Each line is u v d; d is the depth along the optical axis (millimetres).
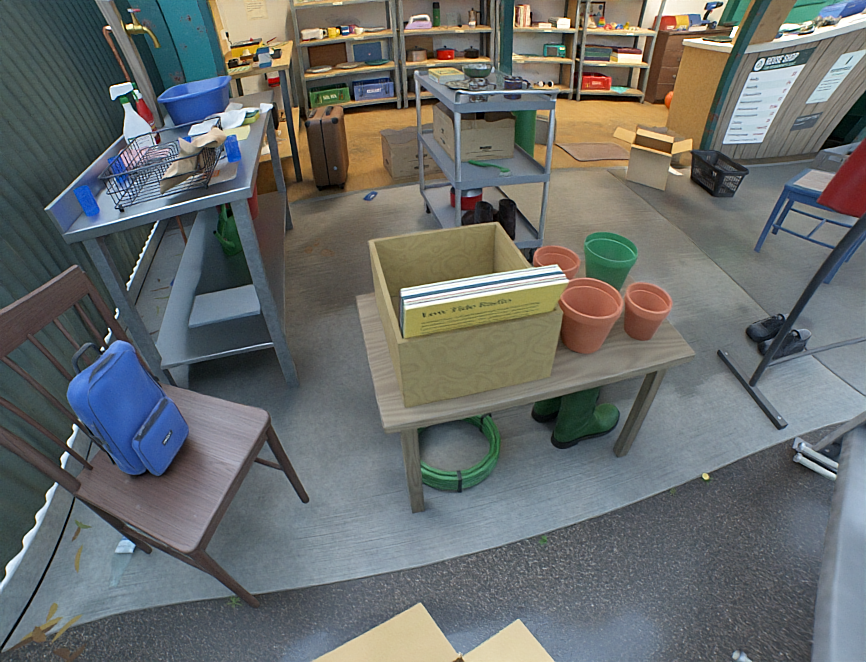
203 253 2125
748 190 3163
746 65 3076
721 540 1269
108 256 1261
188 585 1234
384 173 3254
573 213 2764
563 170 3254
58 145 1710
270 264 2008
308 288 2282
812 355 1842
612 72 4981
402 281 1301
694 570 1211
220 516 1008
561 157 3453
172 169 1153
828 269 1262
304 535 1376
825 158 3376
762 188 3204
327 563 1309
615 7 4433
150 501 961
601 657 1065
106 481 995
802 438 1517
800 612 1110
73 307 1681
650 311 1096
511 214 2147
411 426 1044
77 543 1318
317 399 1776
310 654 1104
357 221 2744
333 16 3975
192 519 934
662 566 1234
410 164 3116
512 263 1179
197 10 2031
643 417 1381
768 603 1125
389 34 3946
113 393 872
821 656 889
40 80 1713
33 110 1618
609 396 1733
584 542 1323
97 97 2078
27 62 1678
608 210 2803
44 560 1262
